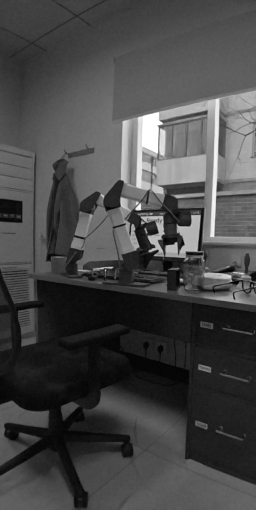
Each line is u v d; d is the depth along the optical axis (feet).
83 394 3.181
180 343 6.446
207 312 3.718
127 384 6.279
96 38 7.229
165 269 5.921
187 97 5.769
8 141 8.999
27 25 7.015
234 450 3.632
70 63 7.794
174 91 5.915
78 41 7.594
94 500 3.222
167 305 6.267
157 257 5.703
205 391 3.806
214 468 3.845
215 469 3.838
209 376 3.760
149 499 3.290
